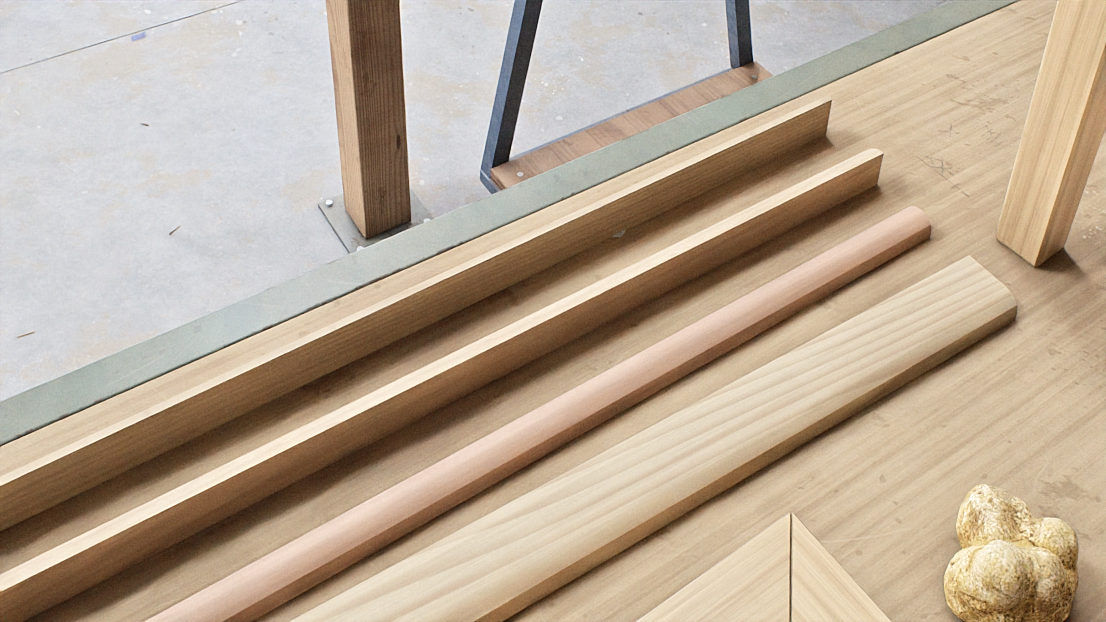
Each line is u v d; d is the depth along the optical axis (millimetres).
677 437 477
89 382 503
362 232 1876
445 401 499
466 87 2211
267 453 455
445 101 2175
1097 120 537
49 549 441
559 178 617
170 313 1750
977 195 618
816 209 599
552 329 518
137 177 1981
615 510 450
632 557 448
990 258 582
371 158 1801
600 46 2332
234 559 441
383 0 1678
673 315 545
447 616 415
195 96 2159
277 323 533
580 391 496
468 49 2307
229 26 2339
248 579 424
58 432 482
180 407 470
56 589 421
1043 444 496
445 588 423
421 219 1917
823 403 495
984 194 619
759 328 536
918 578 445
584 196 606
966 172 632
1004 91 691
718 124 658
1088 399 515
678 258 549
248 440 483
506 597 424
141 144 2048
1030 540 427
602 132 1918
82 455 453
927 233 589
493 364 506
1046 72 536
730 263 572
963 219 603
